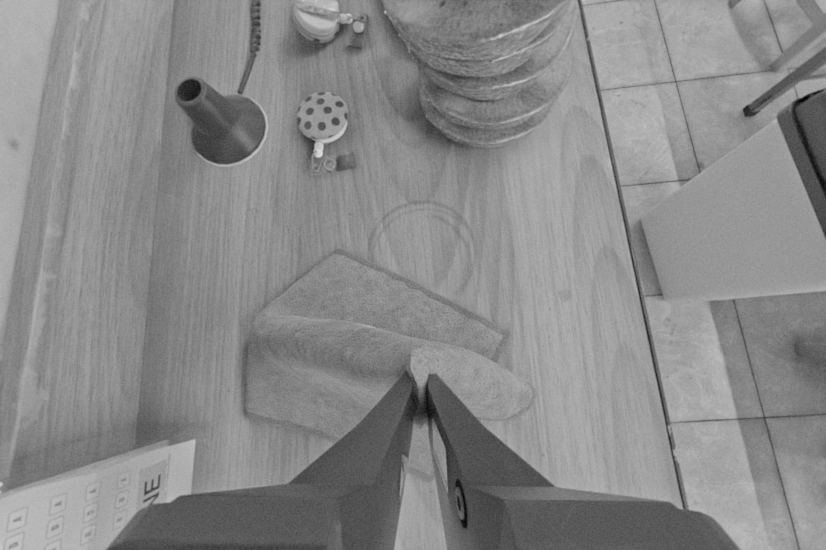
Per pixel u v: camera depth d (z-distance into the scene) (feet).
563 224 0.774
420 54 0.600
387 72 0.891
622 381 0.699
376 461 0.232
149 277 0.829
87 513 0.556
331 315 0.757
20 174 0.632
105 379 0.697
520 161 0.812
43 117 0.665
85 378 0.658
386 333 0.479
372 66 0.898
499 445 0.249
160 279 0.826
